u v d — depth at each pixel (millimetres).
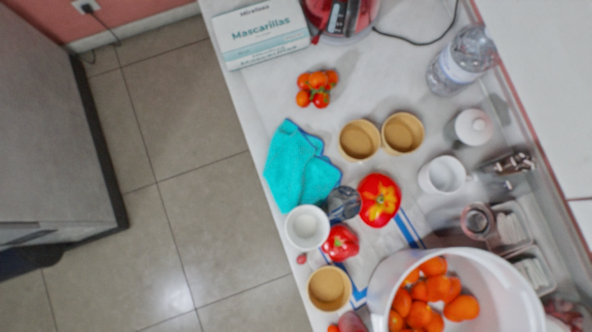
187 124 1858
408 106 971
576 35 304
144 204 1797
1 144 1092
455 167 885
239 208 1799
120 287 1738
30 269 1354
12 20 1383
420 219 927
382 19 1007
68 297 1728
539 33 339
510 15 365
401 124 953
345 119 964
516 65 381
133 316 1719
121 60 1904
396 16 1009
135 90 1881
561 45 321
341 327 825
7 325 1707
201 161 1831
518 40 366
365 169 945
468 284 856
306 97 917
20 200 1088
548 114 362
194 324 1718
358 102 971
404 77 983
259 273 1755
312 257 910
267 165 918
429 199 936
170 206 1797
